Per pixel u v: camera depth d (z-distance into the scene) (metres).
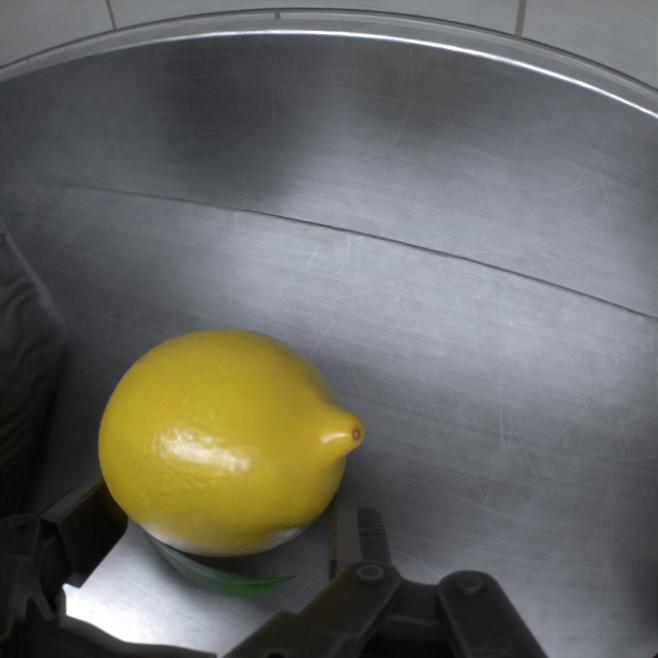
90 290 0.194
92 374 0.166
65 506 0.088
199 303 0.184
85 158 0.222
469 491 0.131
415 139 0.148
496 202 0.156
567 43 0.111
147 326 0.178
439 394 0.153
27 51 0.188
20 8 0.156
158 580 0.118
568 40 0.110
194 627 0.108
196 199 0.222
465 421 0.146
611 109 0.102
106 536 0.101
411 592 0.069
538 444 0.137
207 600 0.114
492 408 0.148
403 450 0.142
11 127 0.216
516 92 0.115
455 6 0.120
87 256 0.208
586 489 0.125
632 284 0.154
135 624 0.107
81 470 0.141
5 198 0.261
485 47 0.111
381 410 0.151
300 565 0.121
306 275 0.188
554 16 0.105
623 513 0.116
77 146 0.214
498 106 0.123
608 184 0.125
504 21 0.117
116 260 0.204
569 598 0.102
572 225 0.148
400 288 0.181
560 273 0.170
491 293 0.177
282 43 0.131
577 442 0.136
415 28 0.122
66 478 0.139
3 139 0.230
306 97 0.149
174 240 0.208
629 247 0.141
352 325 0.172
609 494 0.121
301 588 0.116
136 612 0.110
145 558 0.122
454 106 0.130
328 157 0.170
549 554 0.113
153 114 0.178
